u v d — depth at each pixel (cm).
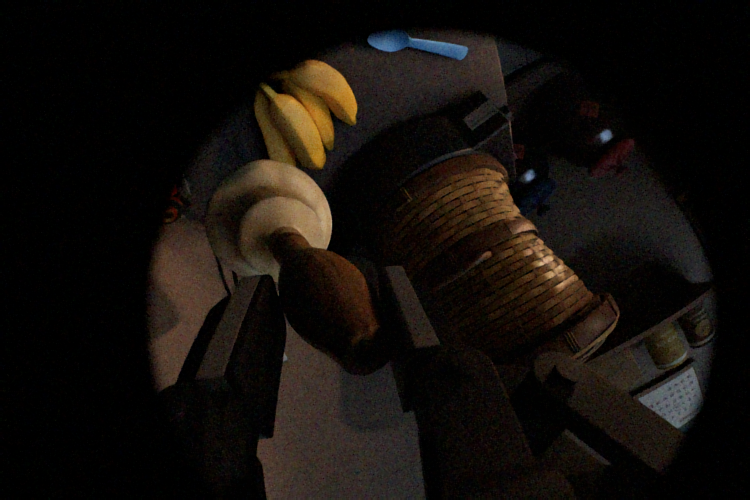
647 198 110.8
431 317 6.1
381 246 42.4
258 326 5.2
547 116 99.6
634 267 115.4
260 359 5.1
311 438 32.3
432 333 5.1
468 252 34.1
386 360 5.8
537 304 31.4
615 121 84.6
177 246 28.5
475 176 36.1
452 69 31.5
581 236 123.7
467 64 31.6
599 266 121.4
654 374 113.4
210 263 32.3
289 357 36.3
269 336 5.9
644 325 99.7
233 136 24.9
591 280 123.1
